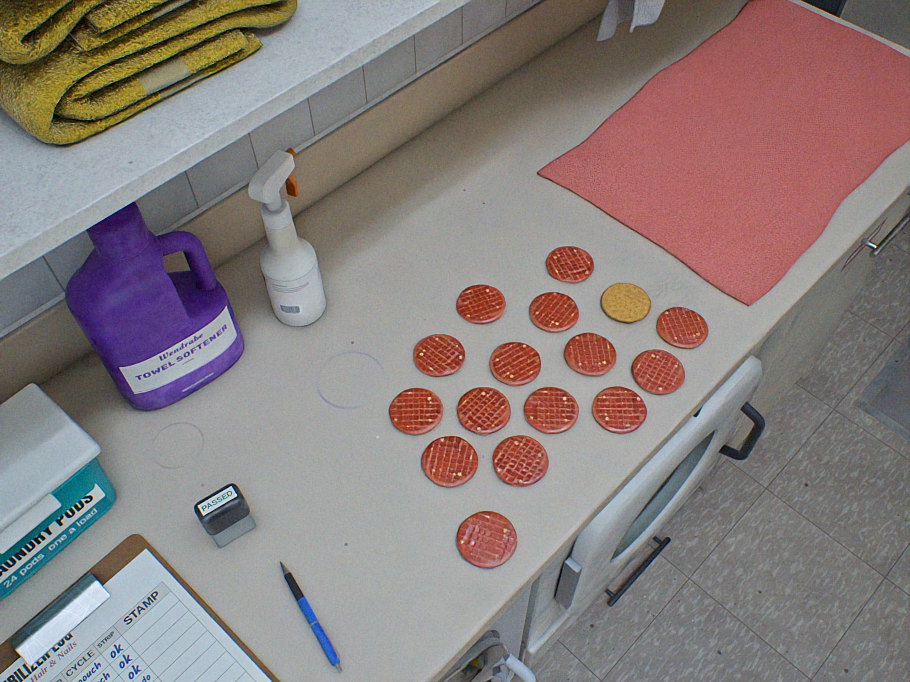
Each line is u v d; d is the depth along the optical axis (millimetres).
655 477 1272
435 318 1148
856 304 2305
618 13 1093
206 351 1041
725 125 1367
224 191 1142
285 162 973
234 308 1162
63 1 540
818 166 1308
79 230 573
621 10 1113
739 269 1189
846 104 1394
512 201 1276
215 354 1057
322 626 899
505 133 1366
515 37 1403
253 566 947
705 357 1107
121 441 1042
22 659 885
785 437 2067
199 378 1066
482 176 1308
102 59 582
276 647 895
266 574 942
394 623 909
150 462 1025
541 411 1054
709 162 1317
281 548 959
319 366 1104
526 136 1361
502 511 983
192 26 611
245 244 1218
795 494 1979
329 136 1217
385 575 940
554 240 1229
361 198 1283
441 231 1242
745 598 1837
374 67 1214
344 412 1063
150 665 880
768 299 1162
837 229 1237
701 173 1302
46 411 916
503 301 1156
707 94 1412
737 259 1200
